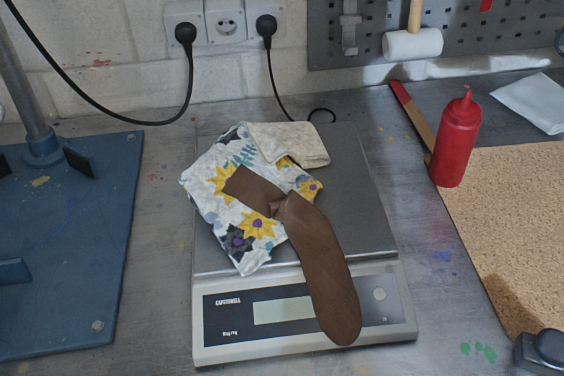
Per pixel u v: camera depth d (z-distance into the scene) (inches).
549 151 38.83
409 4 41.55
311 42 42.74
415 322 28.27
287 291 29.00
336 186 33.26
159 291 31.81
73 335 29.68
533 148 39.12
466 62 46.64
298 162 34.43
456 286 31.18
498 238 33.34
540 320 29.41
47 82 43.68
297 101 44.88
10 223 35.89
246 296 28.91
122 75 43.94
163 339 29.62
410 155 39.31
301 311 28.48
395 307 28.57
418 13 39.30
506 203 35.38
